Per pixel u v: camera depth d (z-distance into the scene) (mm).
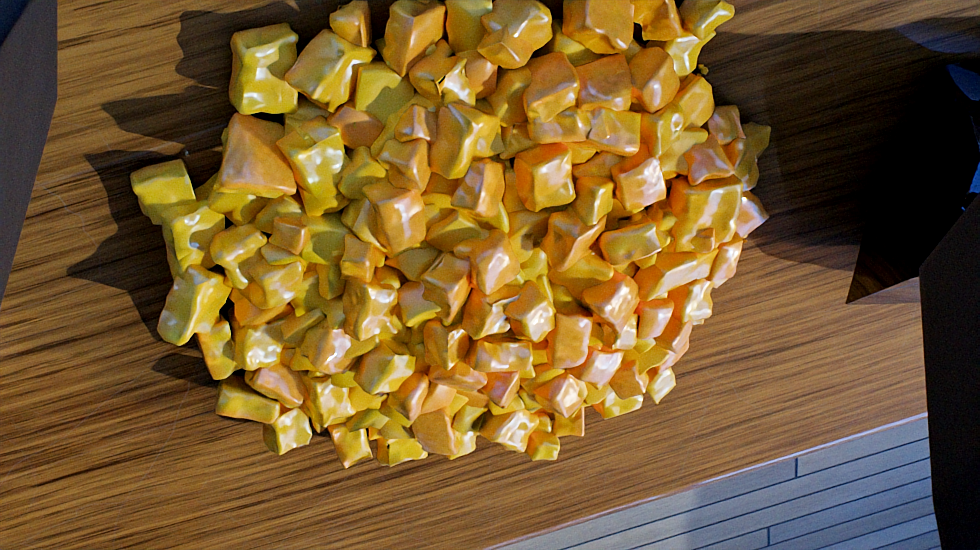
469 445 231
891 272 203
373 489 242
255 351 198
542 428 231
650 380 229
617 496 263
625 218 203
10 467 214
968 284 73
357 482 239
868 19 195
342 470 236
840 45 197
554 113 176
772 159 210
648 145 186
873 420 267
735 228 201
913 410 268
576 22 173
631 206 190
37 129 65
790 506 1831
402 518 250
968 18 200
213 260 182
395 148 175
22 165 63
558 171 181
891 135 213
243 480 231
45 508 223
